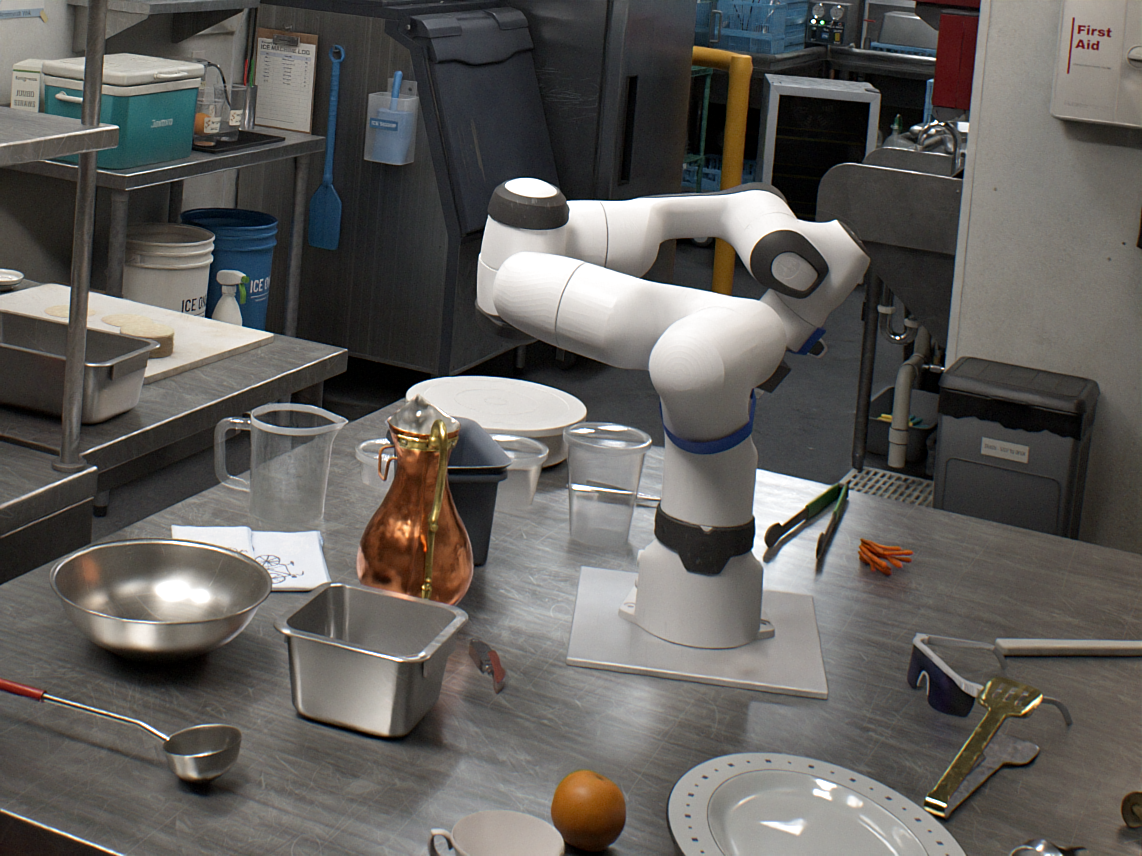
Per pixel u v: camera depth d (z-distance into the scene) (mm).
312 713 2018
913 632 2394
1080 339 4883
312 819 1824
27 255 5451
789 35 9543
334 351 3351
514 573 2489
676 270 8634
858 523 2786
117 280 4958
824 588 2520
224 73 6263
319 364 3287
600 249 2586
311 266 6253
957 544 2729
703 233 2750
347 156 6177
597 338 2338
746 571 2299
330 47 6193
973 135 4986
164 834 1776
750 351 2254
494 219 2501
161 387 3055
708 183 9427
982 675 2279
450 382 3077
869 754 2050
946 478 4762
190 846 1758
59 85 4997
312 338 6261
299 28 6244
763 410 6485
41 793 1833
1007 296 4963
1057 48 4759
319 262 6239
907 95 9762
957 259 5015
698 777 1914
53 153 2495
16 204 5384
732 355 2217
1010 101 4943
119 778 1874
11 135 2468
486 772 1944
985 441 4711
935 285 5117
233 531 2514
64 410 2630
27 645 2159
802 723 2112
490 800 1887
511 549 2574
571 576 2493
